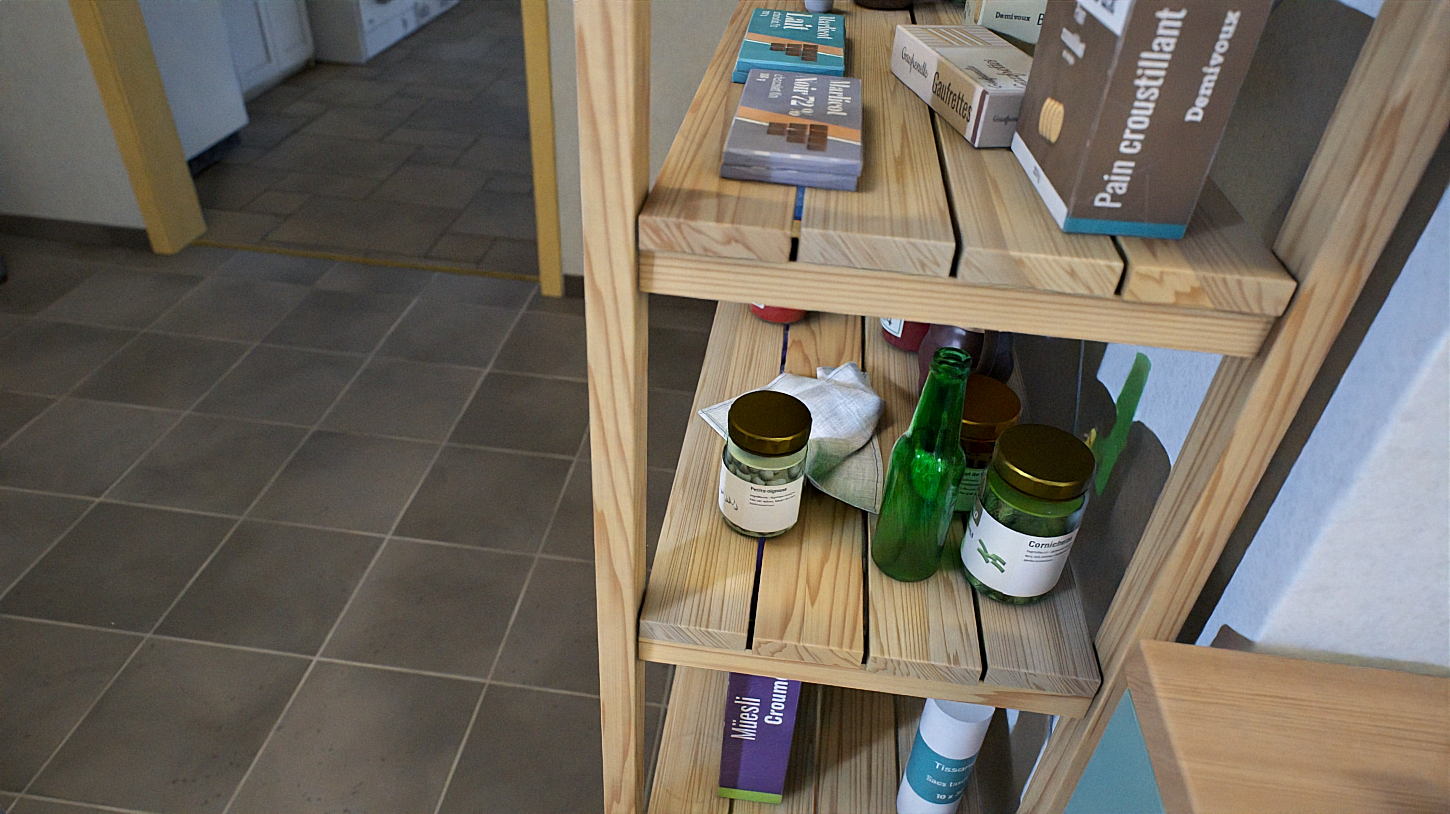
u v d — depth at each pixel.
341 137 3.510
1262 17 0.421
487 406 2.181
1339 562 0.514
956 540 0.756
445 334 2.425
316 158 3.329
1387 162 0.416
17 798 1.347
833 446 0.817
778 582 0.707
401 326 2.445
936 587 0.712
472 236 2.896
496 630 1.645
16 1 2.314
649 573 1.777
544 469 2.008
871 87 0.678
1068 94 0.491
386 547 1.793
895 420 0.886
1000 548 0.670
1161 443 0.731
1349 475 0.485
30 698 1.481
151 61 2.509
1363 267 0.446
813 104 0.581
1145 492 0.751
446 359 2.331
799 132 0.538
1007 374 0.862
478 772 1.421
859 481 0.808
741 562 0.722
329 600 1.678
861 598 0.699
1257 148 0.630
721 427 0.860
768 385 0.918
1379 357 0.474
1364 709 0.506
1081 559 0.884
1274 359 0.480
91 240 2.701
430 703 1.515
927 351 0.870
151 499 1.864
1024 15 0.700
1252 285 0.459
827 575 0.716
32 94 2.459
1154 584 0.587
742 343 0.984
